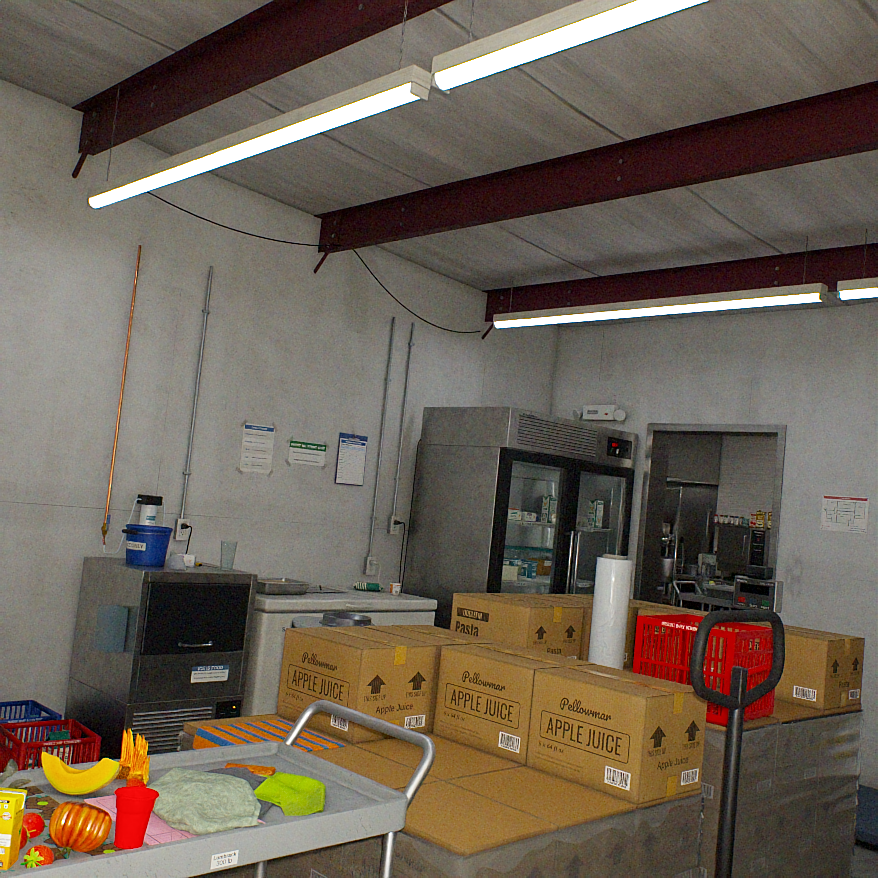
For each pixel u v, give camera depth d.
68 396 4.797
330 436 5.950
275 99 4.303
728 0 3.070
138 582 4.371
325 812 1.722
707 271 5.657
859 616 5.603
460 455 6.104
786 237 4.990
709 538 11.438
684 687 2.752
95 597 4.654
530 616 3.415
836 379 5.868
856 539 5.668
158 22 3.803
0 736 4.116
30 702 4.633
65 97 4.656
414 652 3.022
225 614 4.653
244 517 5.528
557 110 3.981
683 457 10.947
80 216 4.821
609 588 3.273
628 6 2.312
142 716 4.365
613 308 5.695
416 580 6.252
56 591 4.775
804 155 3.674
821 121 3.641
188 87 4.064
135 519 5.060
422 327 6.476
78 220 4.814
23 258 4.630
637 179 4.220
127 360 5.011
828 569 5.764
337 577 6.012
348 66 3.888
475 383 6.848
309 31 3.454
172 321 5.186
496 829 2.212
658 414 6.741
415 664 3.027
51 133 4.711
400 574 6.215
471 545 5.943
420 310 6.460
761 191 4.455
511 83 3.816
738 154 3.878
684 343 6.660
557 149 4.381
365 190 5.246
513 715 2.847
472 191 4.957
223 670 4.655
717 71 3.498
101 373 4.914
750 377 6.276
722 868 2.136
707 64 3.459
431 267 6.444
